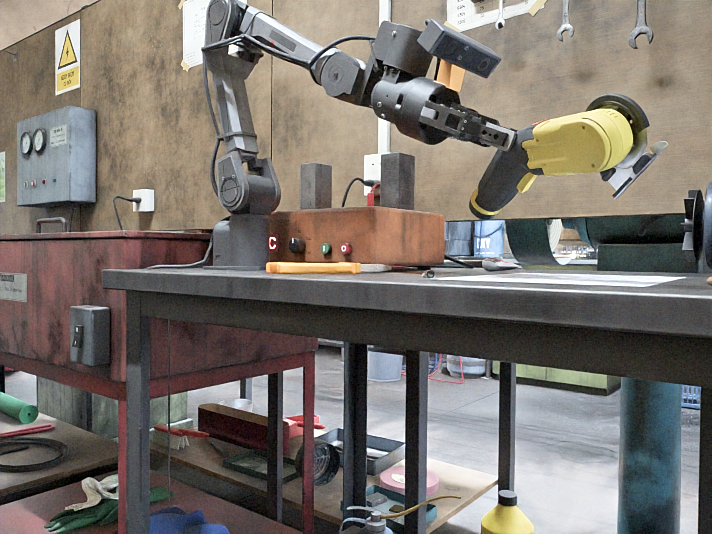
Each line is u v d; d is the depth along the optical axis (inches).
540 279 24.71
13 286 49.90
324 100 58.00
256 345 48.08
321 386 152.23
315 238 37.08
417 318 23.00
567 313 18.20
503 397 71.20
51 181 85.43
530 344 20.17
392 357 158.22
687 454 102.08
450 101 28.10
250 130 37.34
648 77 39.86
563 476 91.41
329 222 36.34
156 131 75.95
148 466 37.35
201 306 31.47
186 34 71.73
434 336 22.53
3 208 105.99
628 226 50.41
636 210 40.42
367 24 54.61
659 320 16.60
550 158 22.99
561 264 56.47
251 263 35.95
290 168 61.01
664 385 49.90
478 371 162.25
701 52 37.91
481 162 47.59
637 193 40.37
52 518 55.95
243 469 72.78
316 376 164.62
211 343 44.47
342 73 30.68
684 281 24.89
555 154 22.69
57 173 84.25
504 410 71.14
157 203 75.98
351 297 23.53
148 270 34.16
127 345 36.03
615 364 18.46
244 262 35.91
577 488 86.73
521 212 45.54
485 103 47.32
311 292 24.88
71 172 82.23
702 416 38.40
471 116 24.66
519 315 19.17
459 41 26.16
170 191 74.18
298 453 69.20
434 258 39.81
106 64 83.44
